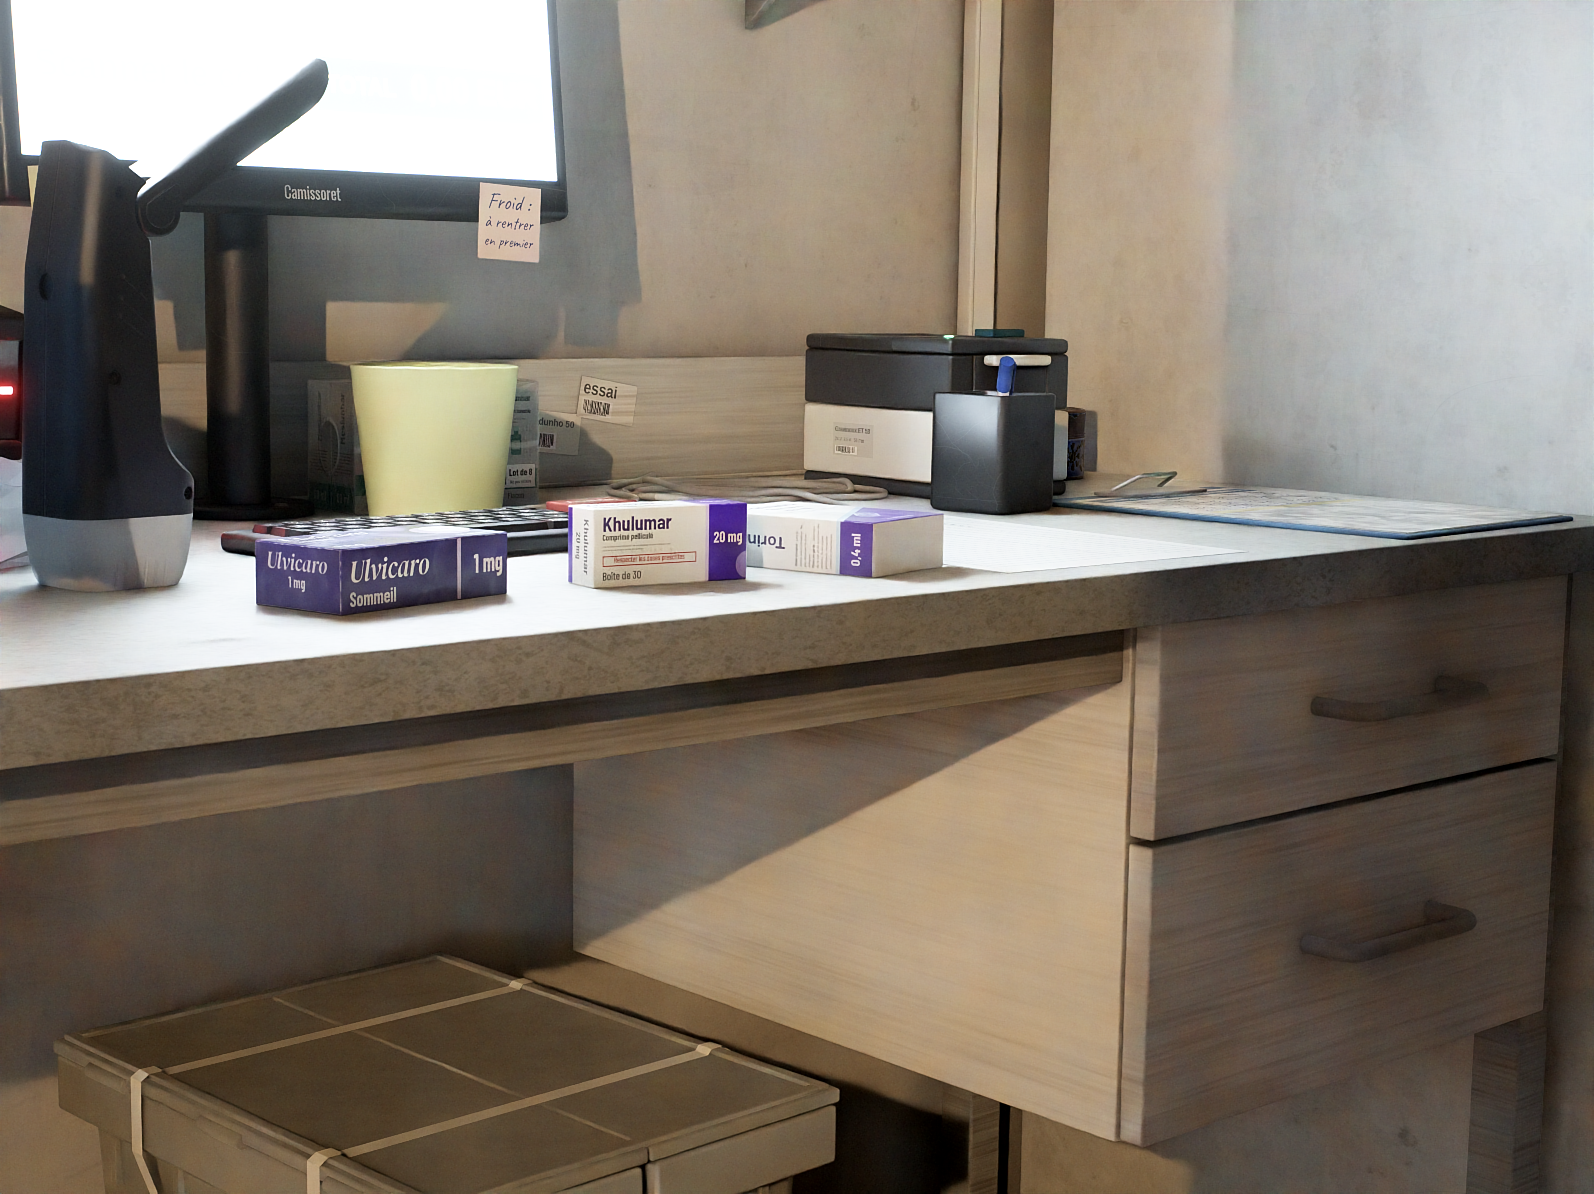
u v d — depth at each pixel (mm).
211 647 1051
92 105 1445
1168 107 2111
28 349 1234
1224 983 1520
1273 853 1539
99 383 1210
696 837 1782
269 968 1801
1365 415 1984
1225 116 2066
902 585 1308
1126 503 1782
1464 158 1897
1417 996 1668
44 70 1425
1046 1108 1538
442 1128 1379
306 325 1764
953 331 2209
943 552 1471
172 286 1690
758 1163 1417
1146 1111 1481
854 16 2087
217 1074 1468
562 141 1677
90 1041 1518
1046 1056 1534
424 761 1132
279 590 1179
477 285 1859
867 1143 2248
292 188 1536
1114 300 2173
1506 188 1872
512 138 1647
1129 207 2152
